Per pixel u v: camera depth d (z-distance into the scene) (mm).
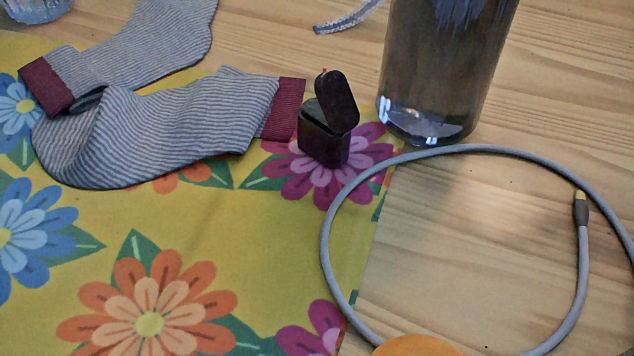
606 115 495
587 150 469
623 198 436
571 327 364
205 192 441
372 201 433
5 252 408
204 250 407
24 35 575
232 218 425
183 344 361
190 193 441
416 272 397
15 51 558
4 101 512
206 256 404
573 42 562
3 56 553
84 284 390
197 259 402
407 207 434
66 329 369
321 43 566
